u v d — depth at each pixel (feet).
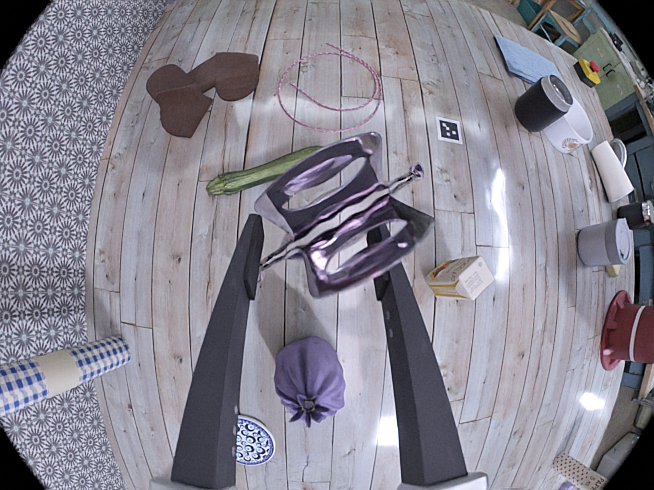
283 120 1.266
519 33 1.439
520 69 1.316
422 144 1.274
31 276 0.732
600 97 3.529
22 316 0.642
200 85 1.251
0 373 0.314
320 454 1.116
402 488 0.172
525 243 1.243
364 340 1.179
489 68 1.356
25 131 0.582
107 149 1.235
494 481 1.094
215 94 1.275
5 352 0.484
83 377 0.737
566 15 3.784
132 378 1.120
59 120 0.797
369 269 0.242
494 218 1.250
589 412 1.142
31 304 0.715
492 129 1.302
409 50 1.339
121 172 1.223
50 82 0.635
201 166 1.234
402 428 0.210
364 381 1.161
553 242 1.251
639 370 1.562
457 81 1.328
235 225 1.212
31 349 0.662
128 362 1.121
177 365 1.141
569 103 0.964
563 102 0.923
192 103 1.242
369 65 1.300
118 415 1.087
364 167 0.267
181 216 1.209
